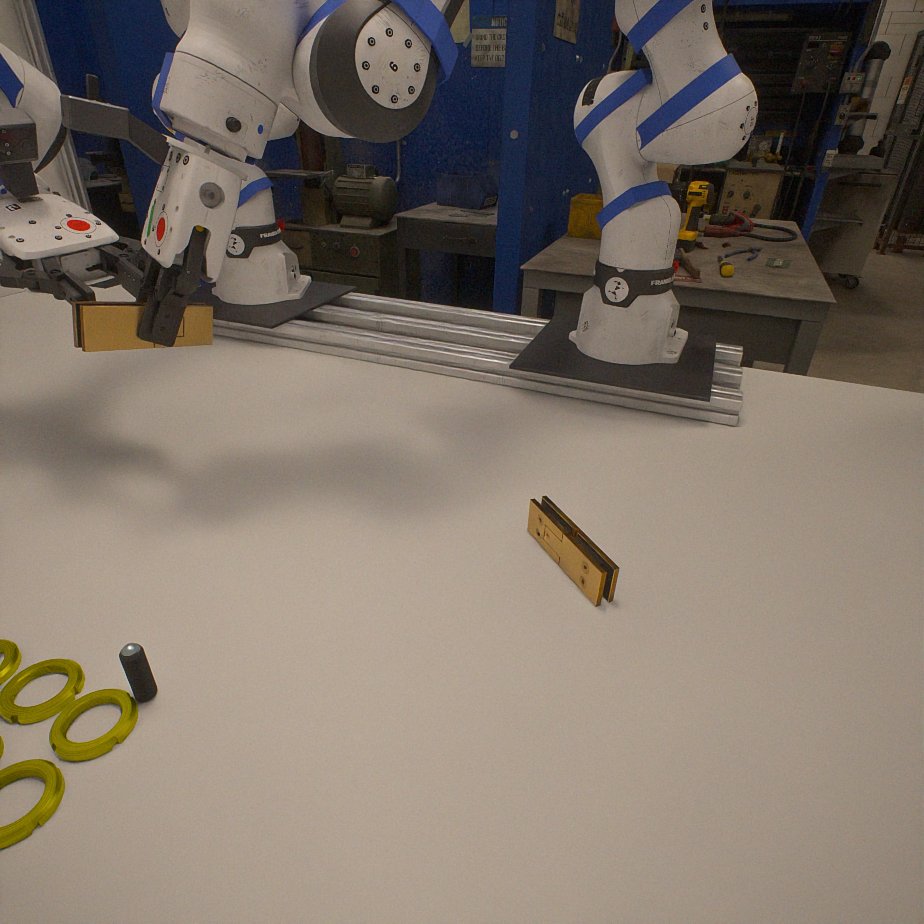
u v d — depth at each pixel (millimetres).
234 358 1053
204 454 769
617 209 860
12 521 641
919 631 533
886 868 365
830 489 729
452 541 628
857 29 3683
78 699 445
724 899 349
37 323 1190
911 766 422
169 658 490
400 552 611
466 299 3188
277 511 667
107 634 510
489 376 976
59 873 353
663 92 752
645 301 904
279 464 752
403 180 3011
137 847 367
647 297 901
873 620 543
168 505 672
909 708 463
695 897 350
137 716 442
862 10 3655
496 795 399
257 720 443
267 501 683
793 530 656
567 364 936
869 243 4799
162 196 534
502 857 366
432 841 373
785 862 367
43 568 579
